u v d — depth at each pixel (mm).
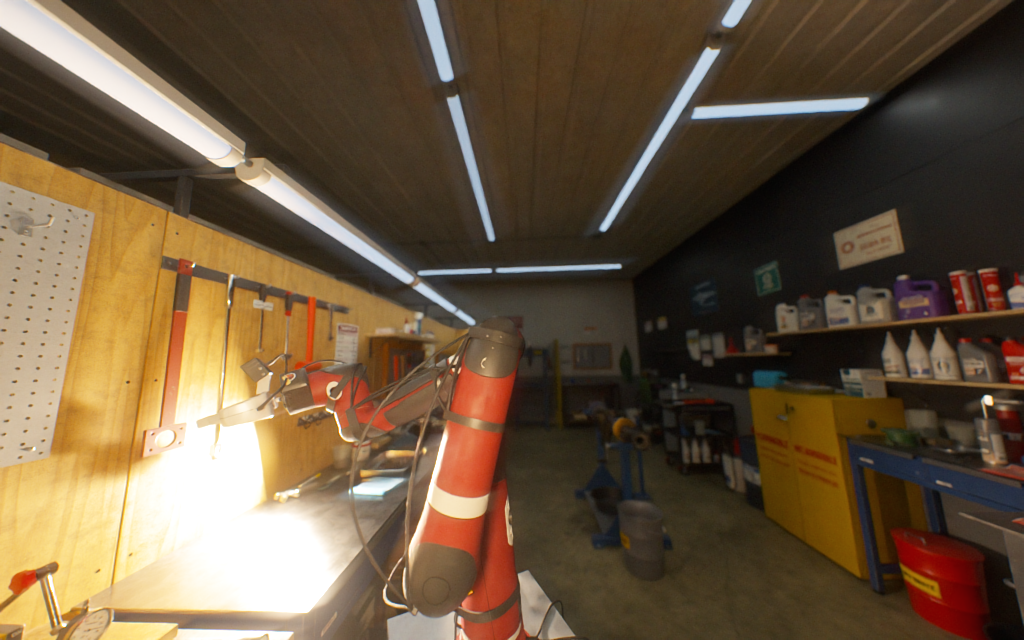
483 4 1478
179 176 945
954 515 1760
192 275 933
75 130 2214
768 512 2553
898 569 1770
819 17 1565
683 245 4626
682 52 1732
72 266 674
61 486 664
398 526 1172
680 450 3536
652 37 1647
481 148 2513
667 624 1592
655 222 3949
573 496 3070
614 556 2140
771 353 2815
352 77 1844
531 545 2284
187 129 681
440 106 2088
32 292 618
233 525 998
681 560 2084
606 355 6578
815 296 2561
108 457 740
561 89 1956
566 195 3244
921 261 1876
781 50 1734
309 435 1428
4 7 443
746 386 3388
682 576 1934
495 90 1954
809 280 2611
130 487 780
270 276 1231
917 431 1709
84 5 1463
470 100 2035
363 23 1550
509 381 530
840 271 2355
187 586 728
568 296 6828
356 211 3498
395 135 2350
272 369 1228
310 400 693
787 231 2814
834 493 1998
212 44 1647
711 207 3575
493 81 1890
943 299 1704
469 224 3897
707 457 3584
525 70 1822
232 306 1023
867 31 1639
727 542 2272
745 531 2408
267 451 1194
